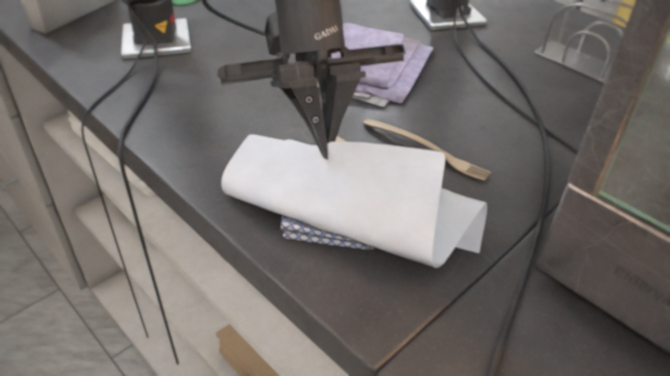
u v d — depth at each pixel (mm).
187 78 736
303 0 469
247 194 539
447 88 738
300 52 506
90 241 1367
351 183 499
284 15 480
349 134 654
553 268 479
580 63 795
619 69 362
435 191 480
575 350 446
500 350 438
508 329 454
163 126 655
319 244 524
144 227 919
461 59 798
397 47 532
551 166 622
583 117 698
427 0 899
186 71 749
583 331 460
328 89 512
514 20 903
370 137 651
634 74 356
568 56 809
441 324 461
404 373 427
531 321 466
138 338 1336
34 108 1102
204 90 715
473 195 582
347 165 506
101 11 881
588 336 456
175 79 733
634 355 443
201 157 614
